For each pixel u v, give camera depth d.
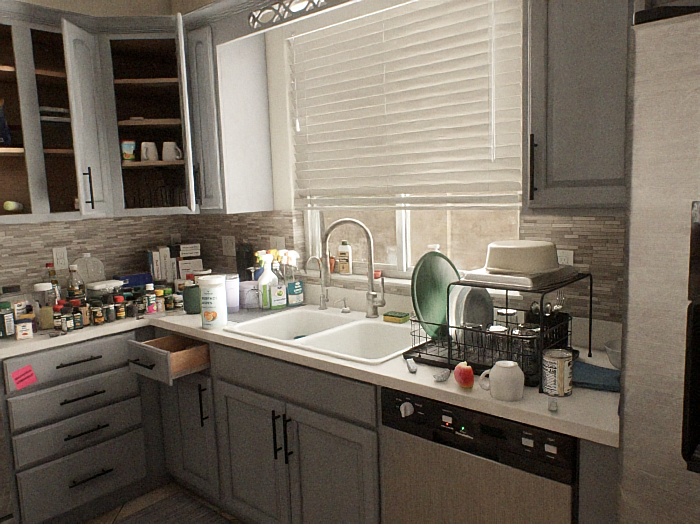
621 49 1.461
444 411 1.599
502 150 2.081
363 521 1.887
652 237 0.994
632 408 1.052
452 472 1.609
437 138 2.269
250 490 2.295
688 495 1.006
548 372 1.498
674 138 0.953
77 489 2.451
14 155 2.682
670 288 0.985
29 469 2.307
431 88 2.244
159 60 3.261
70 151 2.681
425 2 2.221
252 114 2.789
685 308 0.973
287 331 2.597
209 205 2.762
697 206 0.941
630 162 1.003
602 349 1.885
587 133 1.543
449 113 2.216
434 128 2.274
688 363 0.979
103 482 2.537
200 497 2.752
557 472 1.394
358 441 1.847
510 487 1.489
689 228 0.954
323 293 2.741
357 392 1.824
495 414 1.478
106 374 2.521
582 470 1.375
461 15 2.124
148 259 3.116
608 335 1.867
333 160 2.637
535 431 1.420
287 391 2.060
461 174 2.203
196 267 3.241
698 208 0.940
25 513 2.296
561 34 1.557
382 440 1.803
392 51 2.343
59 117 2.641
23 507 2.290
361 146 2.537
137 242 3.252
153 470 2.747
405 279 2.514
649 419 1.034
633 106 0.989
